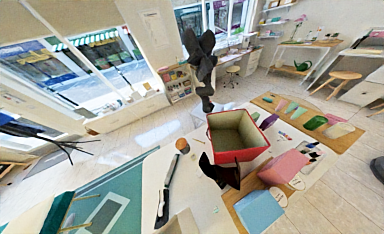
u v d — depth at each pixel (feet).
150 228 1.511
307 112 2.510
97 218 3.514
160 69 6.131
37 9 3.619
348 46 4.983
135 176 4.350
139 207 3.508
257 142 1.561
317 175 1.580
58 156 6.244
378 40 4.267
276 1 6.279
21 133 3.953
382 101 4.672
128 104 6.430
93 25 4.434
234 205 1.266
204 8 5.839
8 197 4.836
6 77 4.259
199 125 5.319
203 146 2.351
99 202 3.876
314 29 5.717
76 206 3.932
